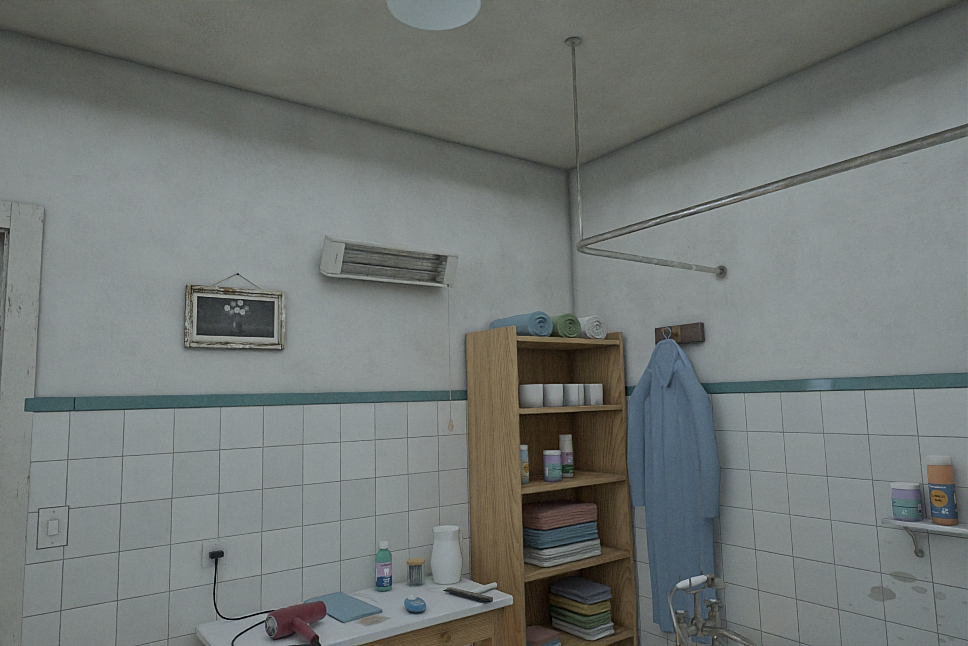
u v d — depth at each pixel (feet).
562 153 10.542
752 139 8.522
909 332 6.920
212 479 7.405
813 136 7.863
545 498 10.177
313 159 8.585
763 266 8.313
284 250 8.221
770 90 8.347
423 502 8.966
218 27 6.774
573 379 10.746
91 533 6.670
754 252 8.424
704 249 9.042
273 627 6.586
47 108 6.870
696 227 9.166
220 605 7.313
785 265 8.075
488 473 9.032
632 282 10.075
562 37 7.134
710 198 9.001
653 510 9.002
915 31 7.007
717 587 7.310
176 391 7.310
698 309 9.076
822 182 7.748
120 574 6.781
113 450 6.864
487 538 8.982
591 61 7.663
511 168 10.611
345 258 8.515
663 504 8.951
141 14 6.515
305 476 8.038
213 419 7.481
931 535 6.645
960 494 6.459
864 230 7.337
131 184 7.267
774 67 7.920
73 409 6.682
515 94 8.447
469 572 9.281
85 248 6.937
